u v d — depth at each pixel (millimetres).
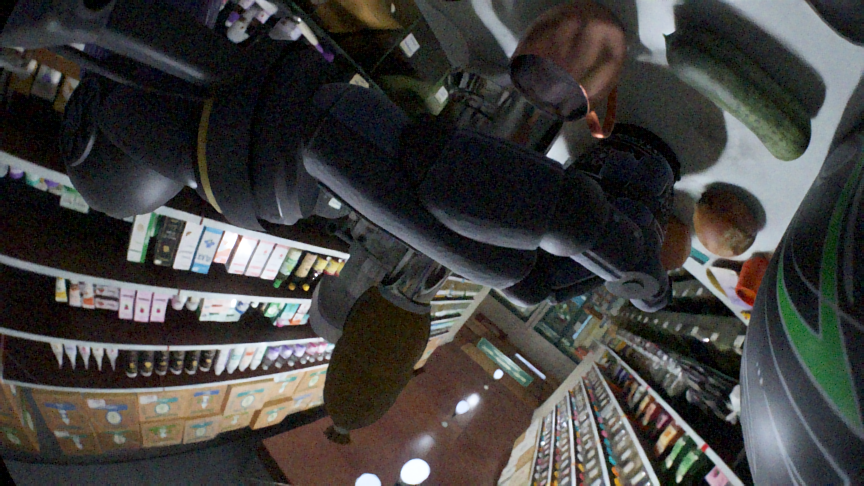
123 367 637
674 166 269
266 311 1165
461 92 413
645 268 64
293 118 60
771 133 92
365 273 444
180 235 677
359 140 62
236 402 1240
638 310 2729
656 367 1771
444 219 69
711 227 242
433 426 3115
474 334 7773
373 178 65
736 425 713
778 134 86
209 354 986
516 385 6087
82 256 378
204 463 1444
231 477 1540
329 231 468
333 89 64
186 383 911
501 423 4091
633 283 68
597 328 17903
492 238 69
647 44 168
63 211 332
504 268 79
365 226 423
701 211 256
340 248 1393
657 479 777
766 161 142
